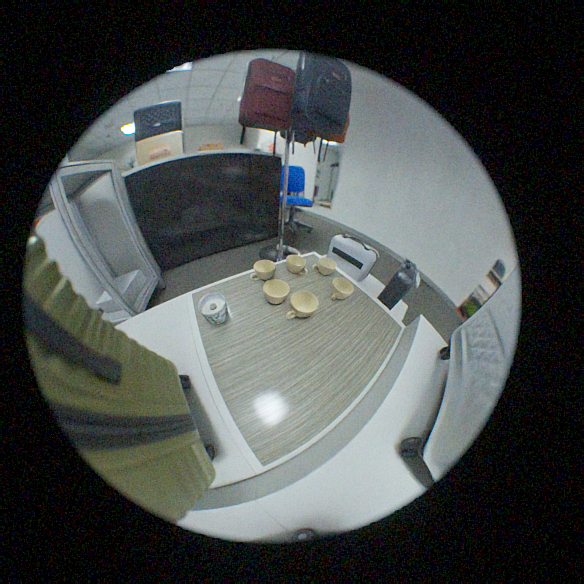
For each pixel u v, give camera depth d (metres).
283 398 0.295
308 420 0.250
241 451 0.188
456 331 0.170
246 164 0.701
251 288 0.582
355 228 1.813
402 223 1.108
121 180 0.297
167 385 0.175
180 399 0.183
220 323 0.453
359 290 0.602
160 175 0.459
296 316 0.487
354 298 0.561
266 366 0.359
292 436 0.221
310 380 0.330
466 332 0.122
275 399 0.293
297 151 1.792
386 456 0.087
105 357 0.066
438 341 0.263
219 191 0.772
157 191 0.522
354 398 0.279
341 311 0.507
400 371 0.230
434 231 0.753
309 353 0.389
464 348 0.105
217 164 0.610
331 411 0.262
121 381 0.080
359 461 0.100
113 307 0.447
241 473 0.140
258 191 0.919
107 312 0.448
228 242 1.131
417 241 1.020
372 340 0.410
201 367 0.343
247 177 0.787
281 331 0.443
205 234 0.960
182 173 0.536
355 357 0.371
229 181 0.750
